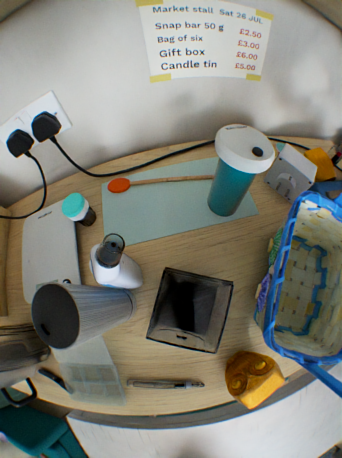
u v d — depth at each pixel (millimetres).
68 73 140
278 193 269
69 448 369
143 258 256
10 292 256
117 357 210
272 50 121
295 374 672
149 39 121
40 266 249
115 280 136
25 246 266
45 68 114
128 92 207
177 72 183
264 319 128
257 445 109
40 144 241
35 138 199
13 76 94
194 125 303
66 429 499
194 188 284
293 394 147
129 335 220
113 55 137
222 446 125
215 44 131
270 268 179
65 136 250
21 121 169
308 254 217
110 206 289
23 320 235
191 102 247
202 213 268
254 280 228
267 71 169
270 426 127
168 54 150
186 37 121
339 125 259
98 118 240
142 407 176
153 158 317
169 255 254
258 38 105
